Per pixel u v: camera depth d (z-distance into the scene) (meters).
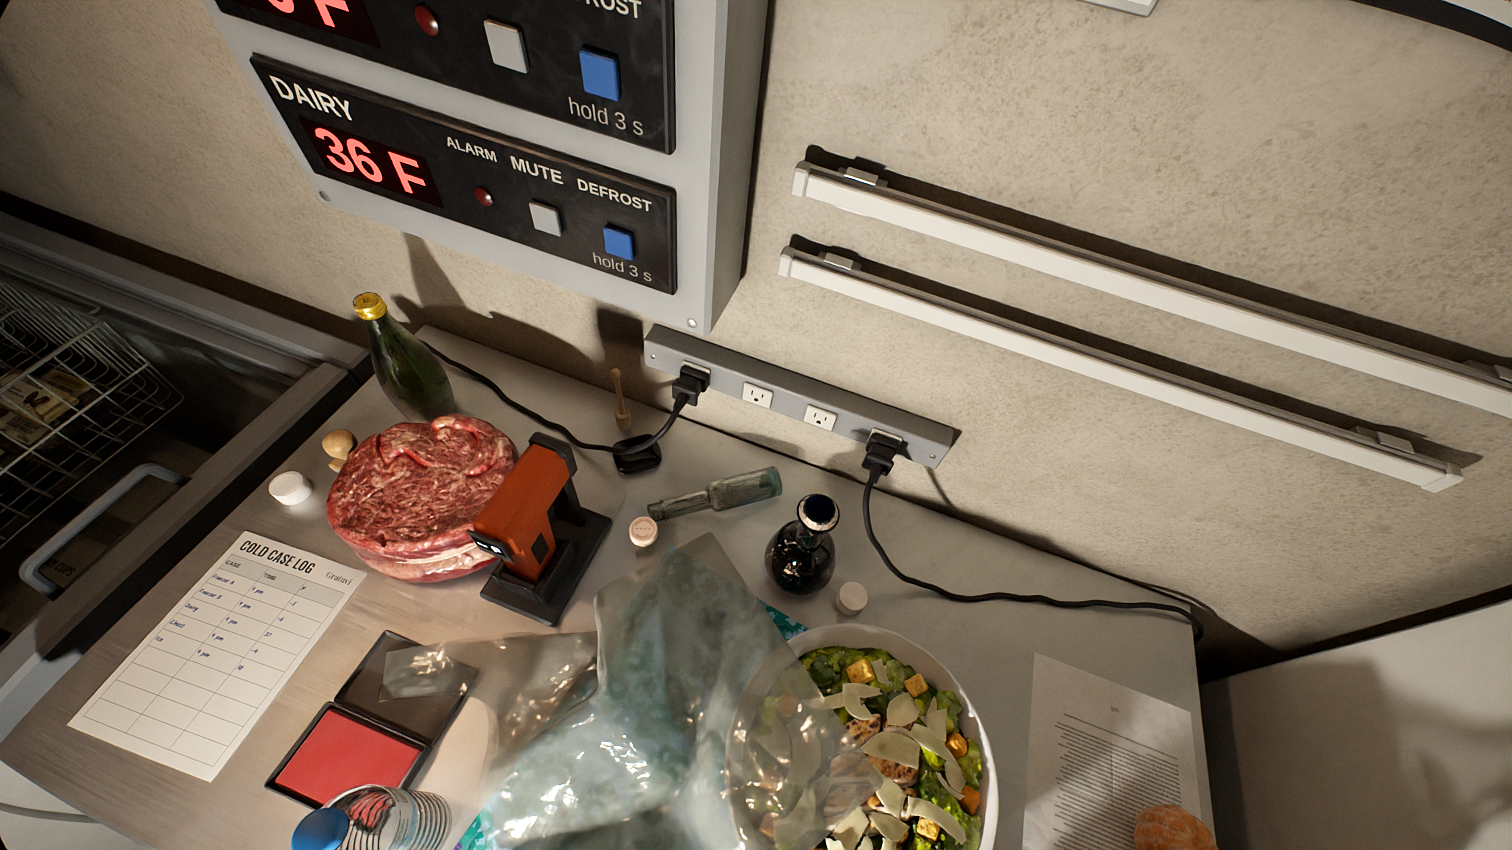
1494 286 0.362
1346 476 0.504
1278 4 0.300
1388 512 0.518
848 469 0.756
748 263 0.551
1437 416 0.437
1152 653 0.676
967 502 0.722
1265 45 0.314
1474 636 0.519
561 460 0.554
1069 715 0.625
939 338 0.541
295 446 0.803
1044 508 0.679
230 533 0.632
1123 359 0.472
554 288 0.678
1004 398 0.570
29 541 1.070
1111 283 0.415
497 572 0.594
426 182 0.479
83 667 0.547
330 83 0.438
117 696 0.536
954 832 0.506
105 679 0.544
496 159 0.435
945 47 0.363
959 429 0.626
